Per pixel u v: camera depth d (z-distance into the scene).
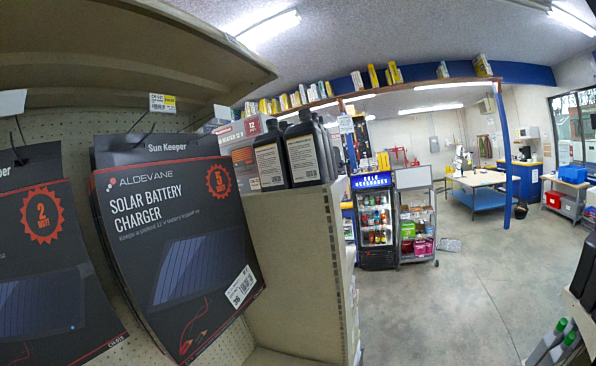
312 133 0.524
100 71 0.187
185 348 0.281
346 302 0.501
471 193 3.431
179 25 0.192
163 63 0.277
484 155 4.538
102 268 0.275
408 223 2.115
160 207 0.326
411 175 2.116
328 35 1.542
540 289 0.643
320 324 0.538
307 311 0.547
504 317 0.748
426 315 1.299
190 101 0.482
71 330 0.111
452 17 0.972
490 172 3.065
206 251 0.410
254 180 0.777
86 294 0.165
